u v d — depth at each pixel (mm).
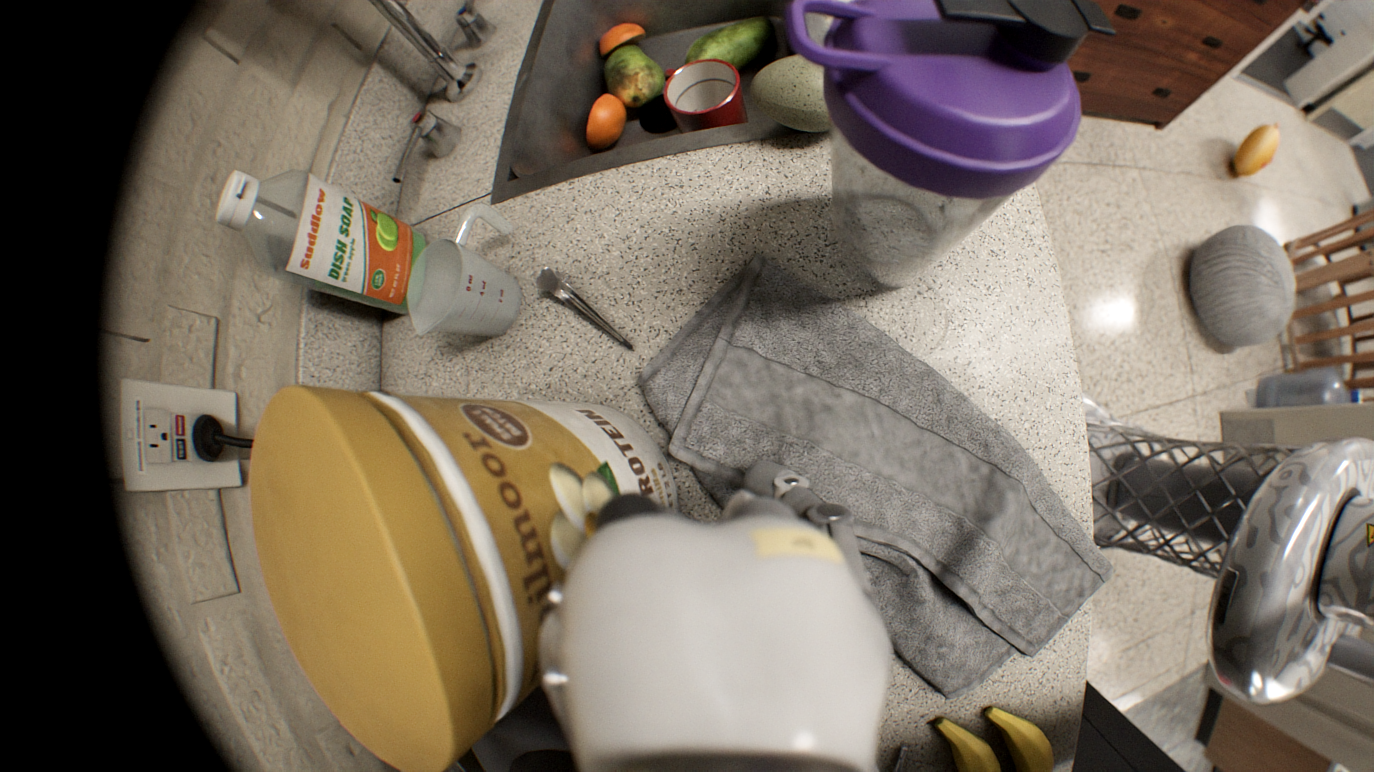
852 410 255
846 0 325
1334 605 164
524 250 290
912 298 289
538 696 157
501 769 118
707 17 483
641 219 294
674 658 56
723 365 269
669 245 292
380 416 82
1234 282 967
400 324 282
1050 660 257
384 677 53
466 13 273
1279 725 540
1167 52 867
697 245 292
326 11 129
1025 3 91
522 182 297
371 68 213
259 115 101
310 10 108
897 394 260
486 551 91
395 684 53
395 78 251
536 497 126
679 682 53
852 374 263
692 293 287
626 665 54
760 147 302
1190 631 1085
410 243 264
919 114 109
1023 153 113
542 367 280
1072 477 275
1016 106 106
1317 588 195
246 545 94
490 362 279
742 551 79
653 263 290
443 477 91
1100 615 1105
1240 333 1022
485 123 307
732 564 76
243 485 107
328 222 167
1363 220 739
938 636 240
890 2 111
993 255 294
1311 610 191
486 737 121
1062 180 1285
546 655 69
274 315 157
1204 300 1121
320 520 58
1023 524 258
